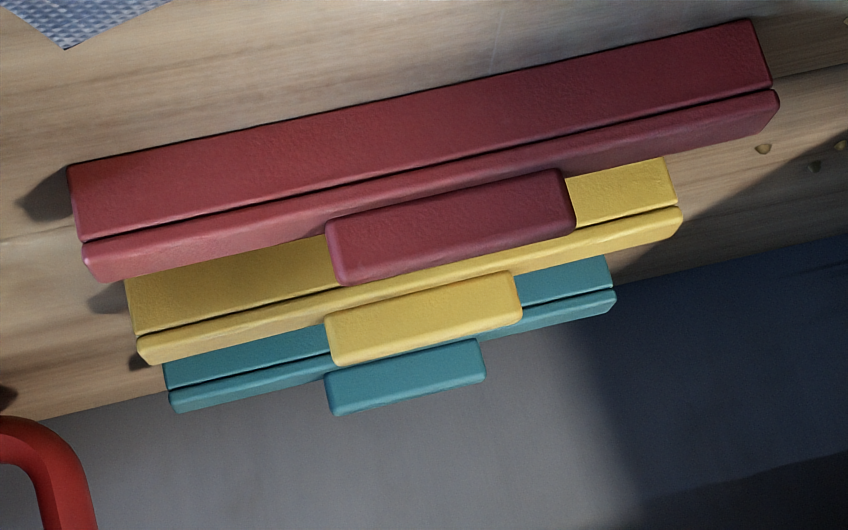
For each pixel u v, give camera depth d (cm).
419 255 27.3
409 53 26.2
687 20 28.4
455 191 27.9
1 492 49.5
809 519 51.9
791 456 52.7
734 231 48.7
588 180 36.0
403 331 35.0
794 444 52.8
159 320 34.5
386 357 42.8
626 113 28.2
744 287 55.0
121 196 26.9
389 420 51.7
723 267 55.2
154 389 48.7
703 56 28.7
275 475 50.5
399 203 27.7
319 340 42.4
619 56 28.6
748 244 51.4
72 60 23.0
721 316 54.4
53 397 45.8
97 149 26.8
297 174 27.3
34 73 23.1
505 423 52.0
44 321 37.1
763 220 48.2
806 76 34.3
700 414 52.9
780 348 54.2
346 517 50.2
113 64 23.5
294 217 27.0
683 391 53.2
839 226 52.5
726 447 52.5
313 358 42.2
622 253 47.4
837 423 53.3
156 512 49.7
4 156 26.0
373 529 50.2
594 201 35.8
